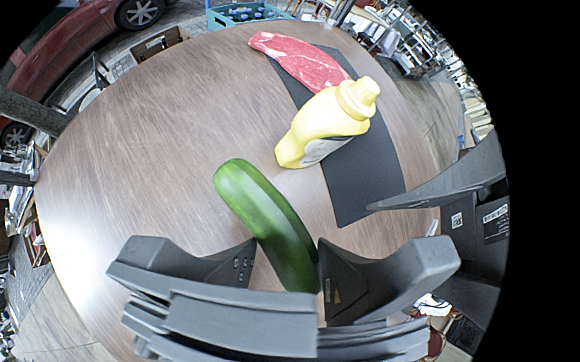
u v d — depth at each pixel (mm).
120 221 257
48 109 548
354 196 262
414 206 70
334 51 247
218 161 258
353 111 94
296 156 200
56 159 245
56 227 252
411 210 272
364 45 908
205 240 262
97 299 261
